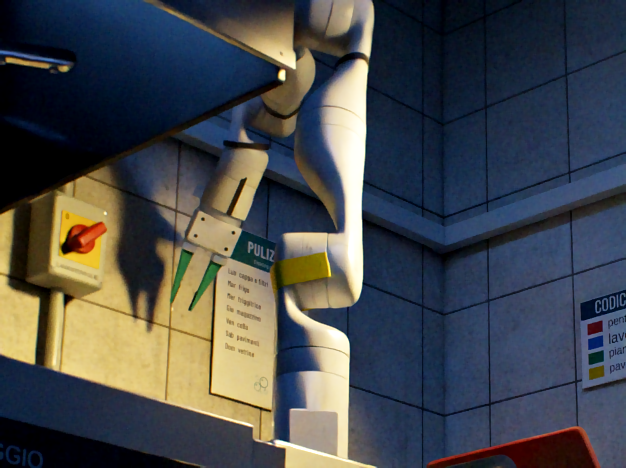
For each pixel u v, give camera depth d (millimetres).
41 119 2174
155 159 2683
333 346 1966
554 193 3012
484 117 3232
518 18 3239
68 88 2149
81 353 2480
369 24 2238
